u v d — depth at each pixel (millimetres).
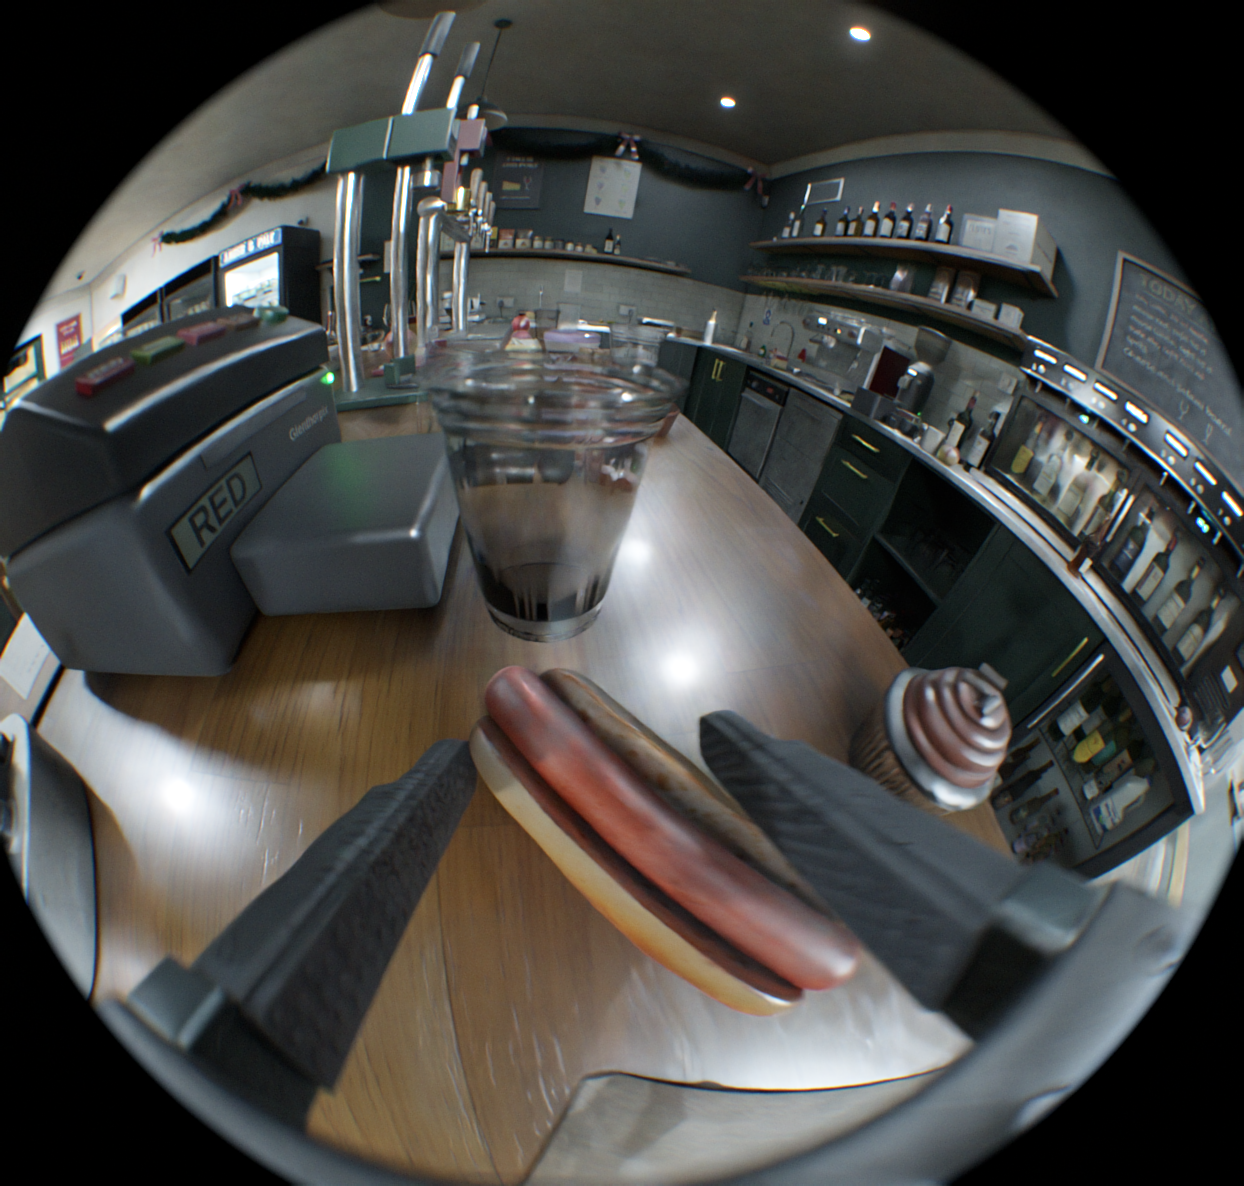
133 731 78
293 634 142
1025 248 442
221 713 105
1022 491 850
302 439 163
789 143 1225
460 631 162
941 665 1092
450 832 75
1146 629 400
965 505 1337
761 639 185
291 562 122
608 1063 57
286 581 127
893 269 1313
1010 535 787
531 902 92
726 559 231
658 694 153
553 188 1856
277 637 139
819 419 1596
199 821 72
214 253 1039
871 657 187
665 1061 58
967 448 1279
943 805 91
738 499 299
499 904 89
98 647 66
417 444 188
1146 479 339
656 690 155
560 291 2583
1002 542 820
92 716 66
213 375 78
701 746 111
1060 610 629
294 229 1167
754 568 229
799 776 63
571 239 2248
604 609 184
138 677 96
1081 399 486
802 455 1817
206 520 93
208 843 69
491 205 878
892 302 1338
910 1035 52
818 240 1545
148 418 50
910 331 1388
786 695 161
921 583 1174
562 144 1531
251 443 116
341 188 193
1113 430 417
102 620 61
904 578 1681
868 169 1017
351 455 173
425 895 86
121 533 51
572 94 955
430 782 73
